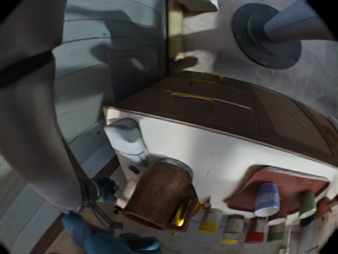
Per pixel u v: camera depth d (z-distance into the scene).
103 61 0.431
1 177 0.133
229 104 0.373
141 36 0.558
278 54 0.445
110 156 0.651
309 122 0.326
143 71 0.690
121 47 0.480
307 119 0.349
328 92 0.349
